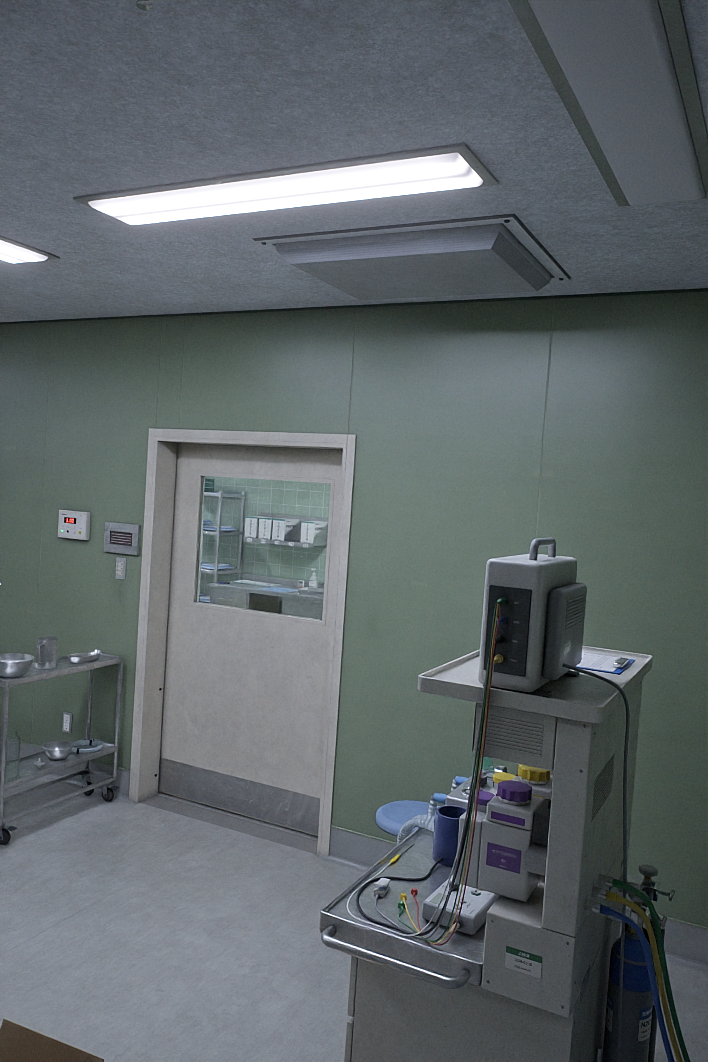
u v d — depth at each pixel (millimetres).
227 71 1846
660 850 3453
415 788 3950
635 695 2136
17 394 5131
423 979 1749
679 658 3413
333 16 1605
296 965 3211
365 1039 1924
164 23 1669
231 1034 2783
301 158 2305
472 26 1608
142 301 4306
